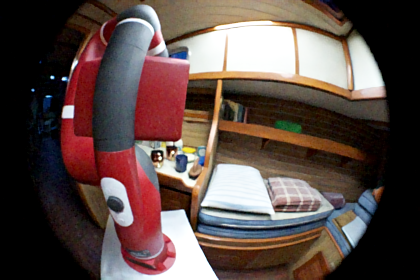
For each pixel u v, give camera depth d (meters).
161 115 0.188
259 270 0.424
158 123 0.189
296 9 0.190
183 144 1.057
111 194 0.121
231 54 0.593
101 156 0.114
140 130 0.179
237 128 0.833
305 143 0.581
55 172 0.631
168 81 0.180
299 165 0.748
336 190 0.491
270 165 0.880
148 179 0.213
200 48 0.669
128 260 0.137
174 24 0.550
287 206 0.423
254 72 0.541
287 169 0.801
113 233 0.217
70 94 0.117
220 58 0.635
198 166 0.656
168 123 0.196
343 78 0.246
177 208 0.552
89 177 0.144
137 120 0.174
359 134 0.358
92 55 0.142
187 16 0.474
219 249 0.410
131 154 0.156
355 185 0.336
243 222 0.422
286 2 0.180
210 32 0.598
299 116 0.750
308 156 0.674
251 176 0.633
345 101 0.289
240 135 1.028
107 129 0.114
